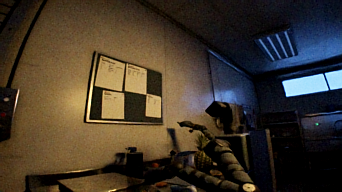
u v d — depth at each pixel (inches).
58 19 40.48
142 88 56.04
